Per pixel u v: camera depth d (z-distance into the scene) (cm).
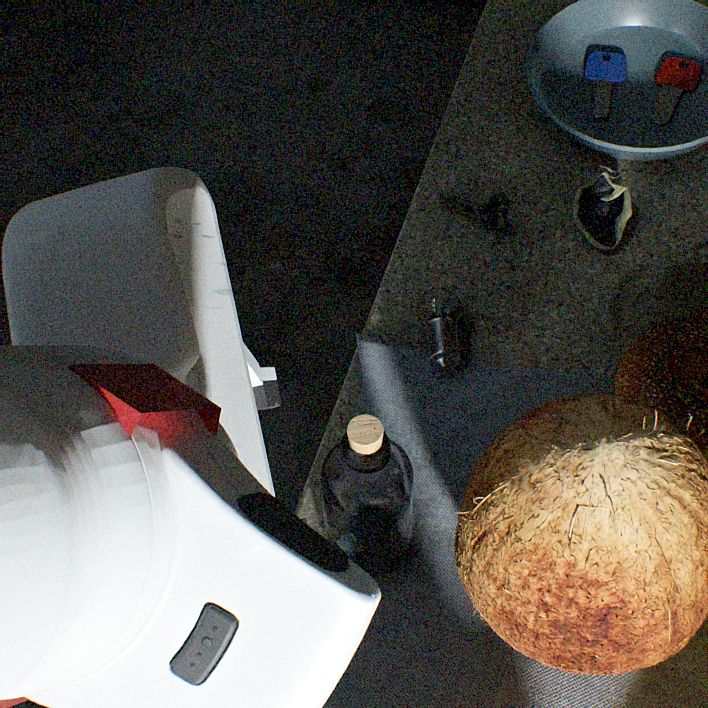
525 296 84.0
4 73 220.9
